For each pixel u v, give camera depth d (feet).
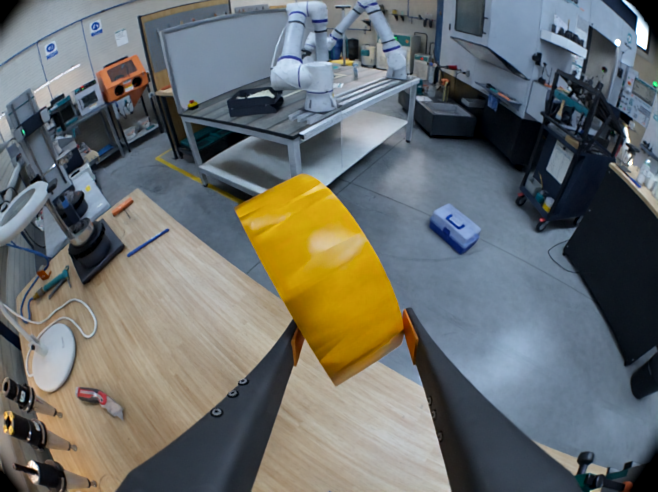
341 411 1.337
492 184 7.750
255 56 7.358
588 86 3.292
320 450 1.187
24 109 1.977
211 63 6.324
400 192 7.469
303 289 0.325
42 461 0.811
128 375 1.432
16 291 2.176
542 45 4.756
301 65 4.566
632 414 2.323
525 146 7.511
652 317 2.560
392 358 4.392
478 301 5.001
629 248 3.320
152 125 11.872
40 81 6.297
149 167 9.627
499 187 7.644
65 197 2.502
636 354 2.868
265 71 8.005
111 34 8.199
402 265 5.747
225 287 1.939
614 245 3.778
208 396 1.391
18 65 4.688
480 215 6.744
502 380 3.829
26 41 4.333
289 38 4.579
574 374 3.517
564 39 3.912
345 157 7.344
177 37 5.050
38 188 0.957
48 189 1.009
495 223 6.517
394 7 15.208
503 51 5.552
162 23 6.197
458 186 7.650
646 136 5.586
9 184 3.273
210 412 0.196
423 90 10.948
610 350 3.571
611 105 5.544
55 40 5.753
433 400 0.232
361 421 1.291
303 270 0.329
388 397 1.374
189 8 6.608
